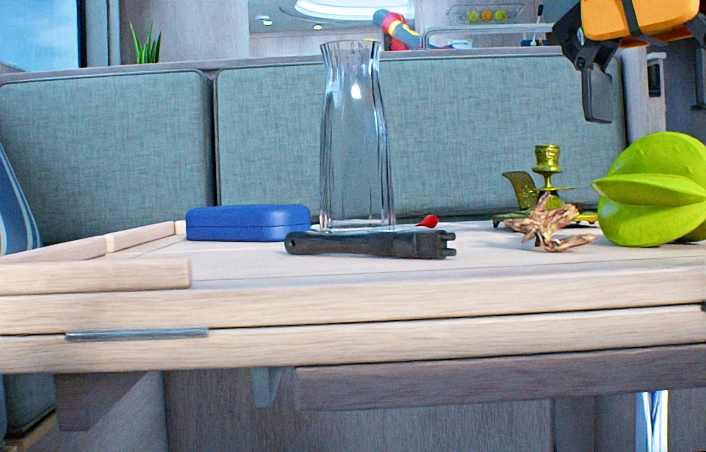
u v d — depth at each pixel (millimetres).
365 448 1443
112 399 532
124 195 1954
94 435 1034
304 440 1441
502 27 2067
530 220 603
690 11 555
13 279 459
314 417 1440
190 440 1440
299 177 1956
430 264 540
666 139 575
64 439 923
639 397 719
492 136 1963
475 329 457
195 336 453
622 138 1972
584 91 628
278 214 828
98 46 3617
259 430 1440
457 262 544
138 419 1257
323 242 632
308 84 1963
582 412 732
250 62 2052
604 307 459
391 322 460
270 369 485
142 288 461
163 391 1436
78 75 2049
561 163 1962
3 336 459
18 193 1724
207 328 452
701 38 554
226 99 1964
